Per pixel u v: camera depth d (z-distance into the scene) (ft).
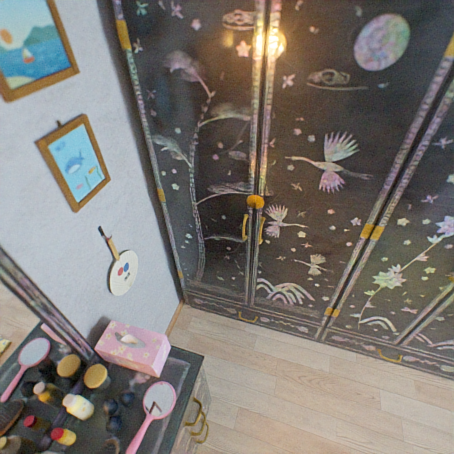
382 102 2.404
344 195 3.146
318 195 3.254
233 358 5.742
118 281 3.752
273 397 5.199
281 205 3.525
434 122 2.389
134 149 3.661
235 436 4.791
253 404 5.128
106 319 3.782
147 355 3.200
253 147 3.085
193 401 3.525
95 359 3.419
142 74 2.896
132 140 3.580
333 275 4.122
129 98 3.356
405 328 4.456
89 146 2.849
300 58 2.366
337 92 2.457
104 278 3.568
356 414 4.962
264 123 2.857
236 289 5.214
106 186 3.267
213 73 2.671
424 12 1.956
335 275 4.108
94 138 2.853
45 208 2.516
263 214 3.723
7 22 1.913
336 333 5.197
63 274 2.878
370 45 2.164
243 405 5.122
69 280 2.977
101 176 3.111
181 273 5.421
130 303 4.331
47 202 2.524
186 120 3.111
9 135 2.090
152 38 2.622
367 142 2.671
